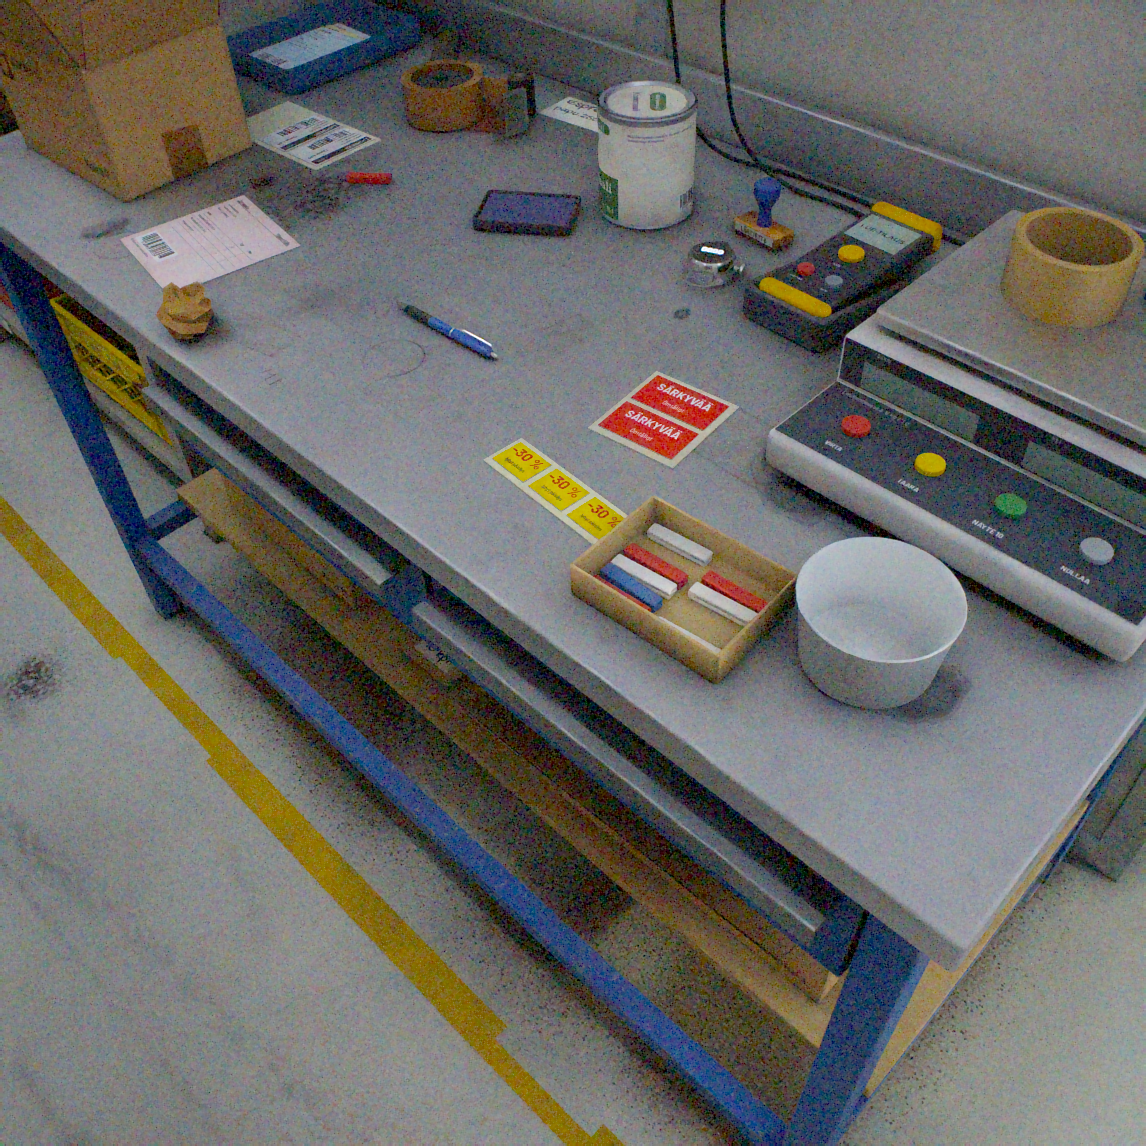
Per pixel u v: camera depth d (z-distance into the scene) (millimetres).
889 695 683
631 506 838
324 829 1615
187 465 1909
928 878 615
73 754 1723
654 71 1278
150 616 1925
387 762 1459
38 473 2212
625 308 1028
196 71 1203
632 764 787
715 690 714
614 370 960
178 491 1823
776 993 1201
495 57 1463
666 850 970
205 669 1836
